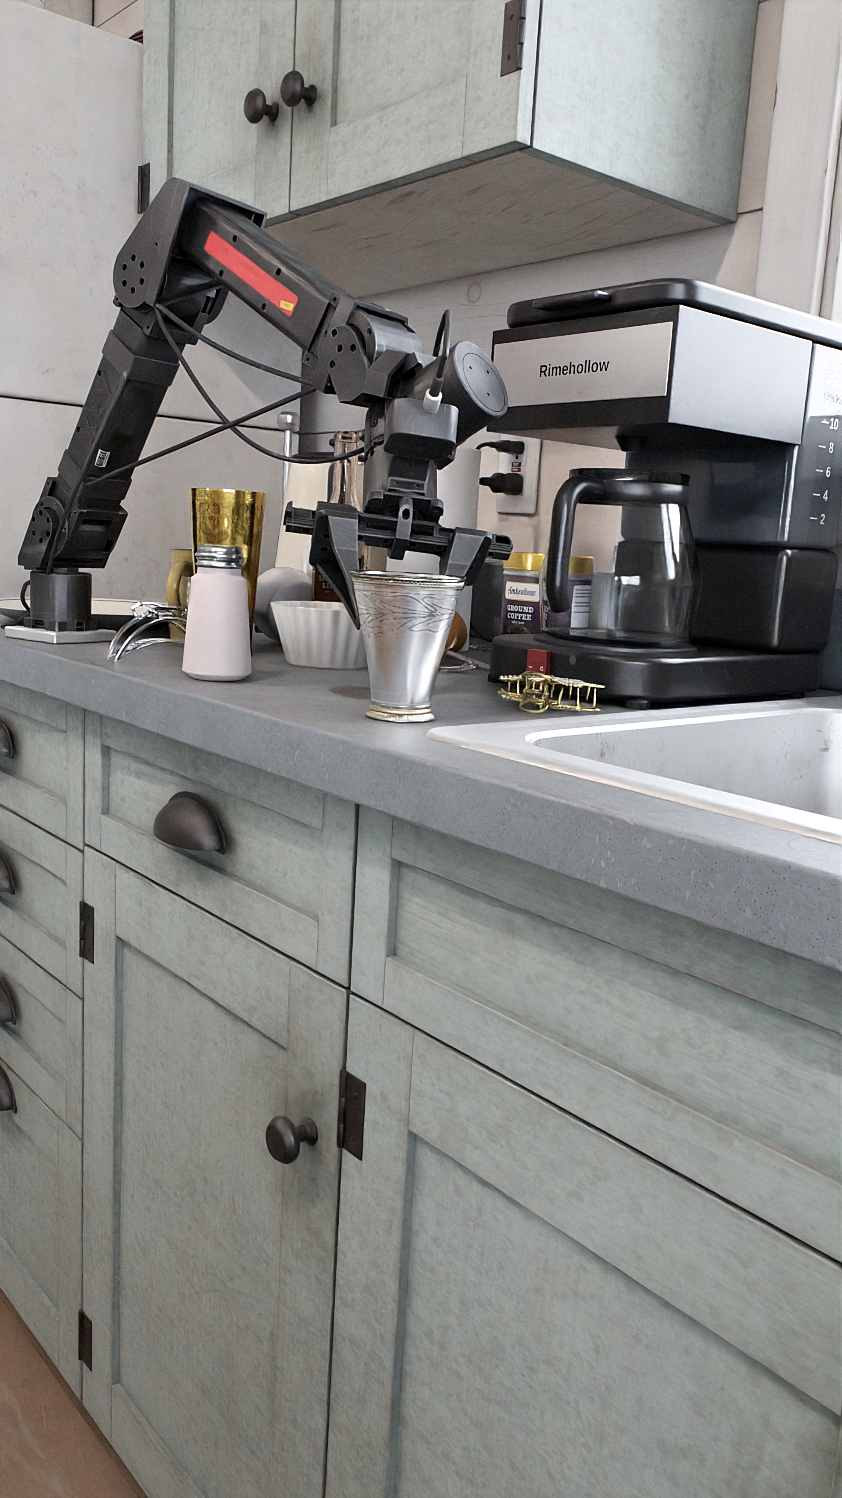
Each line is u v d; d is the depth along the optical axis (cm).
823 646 106.2
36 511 114.3
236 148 134.5
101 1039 112.7
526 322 97.2
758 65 116.8
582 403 93.0
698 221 120.3
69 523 113.2
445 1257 75.0
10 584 153.5
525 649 98.5
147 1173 108.8
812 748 97.7
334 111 119.5
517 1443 71.0
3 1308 154.0
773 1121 55.0
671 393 86.3
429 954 74.0
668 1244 59.5
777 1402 56.0
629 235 127.2
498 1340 71.6
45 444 153.2
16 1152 136.0
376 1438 81.3
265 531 177.0
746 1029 55.7
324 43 119.0
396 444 81.2
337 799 79.1
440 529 87.2
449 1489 76.6
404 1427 80.0
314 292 91.6
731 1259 56.5
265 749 79.2
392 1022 76.2
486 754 69.0
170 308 103.3
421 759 66.6
